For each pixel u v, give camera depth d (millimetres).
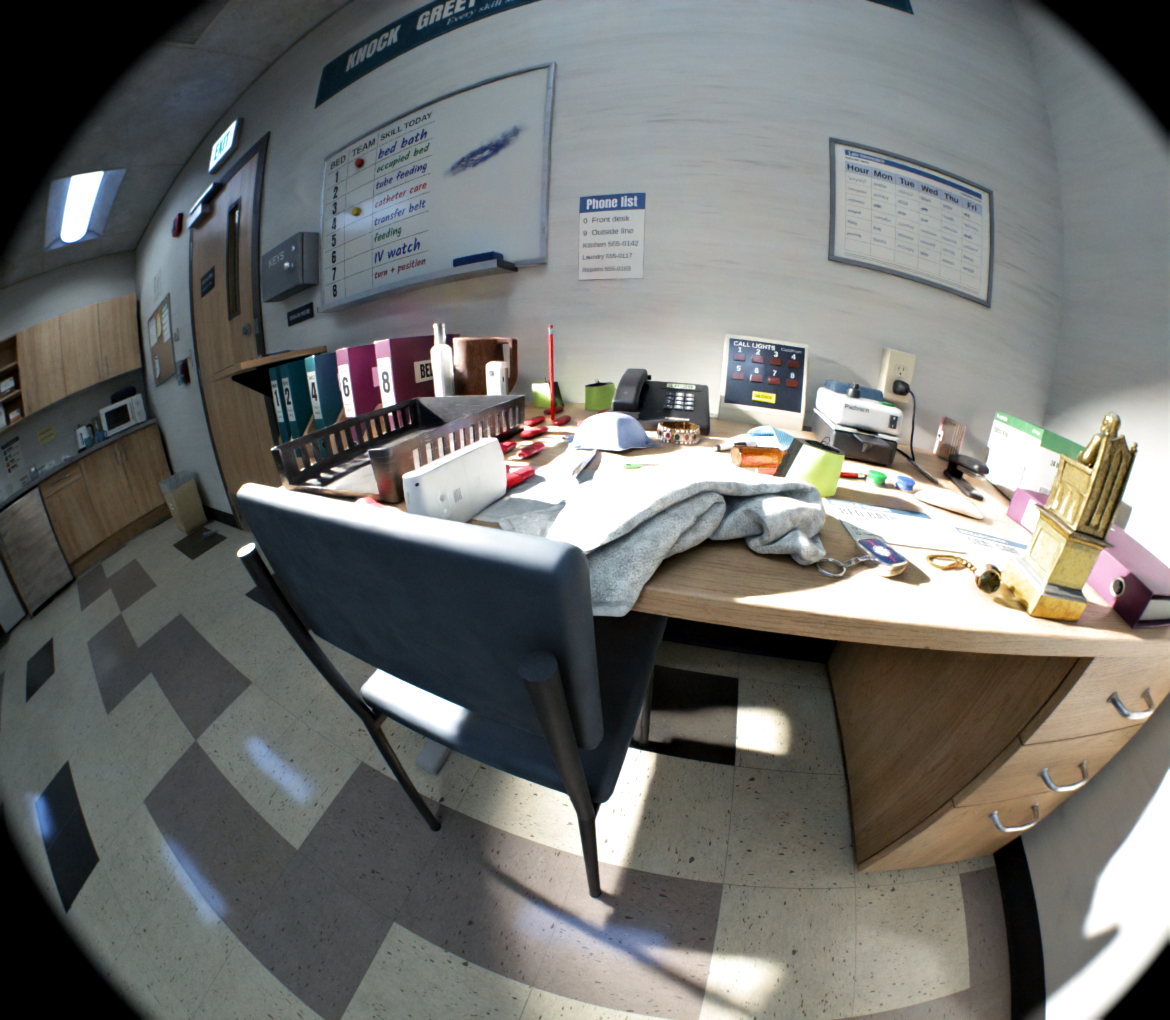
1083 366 426
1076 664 223
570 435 610
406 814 660
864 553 292
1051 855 283
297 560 278
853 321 689
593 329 851
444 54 469
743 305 743
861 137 455
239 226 821
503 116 585
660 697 1031
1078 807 281
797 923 467
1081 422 464
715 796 759
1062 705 233
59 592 806
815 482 418
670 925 498
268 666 956
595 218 712
